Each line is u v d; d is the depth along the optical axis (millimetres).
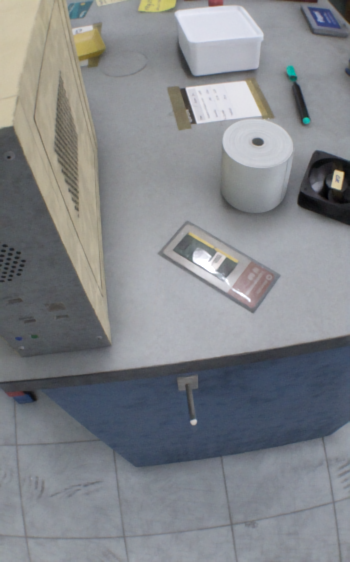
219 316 485
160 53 716
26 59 244
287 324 478
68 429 1308
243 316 484
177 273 512
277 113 631
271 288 498
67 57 406
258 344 469
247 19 652
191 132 616
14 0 294
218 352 467
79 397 561
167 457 1130
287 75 677
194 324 482
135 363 464
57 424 1316
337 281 499
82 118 480
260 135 500
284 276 505
